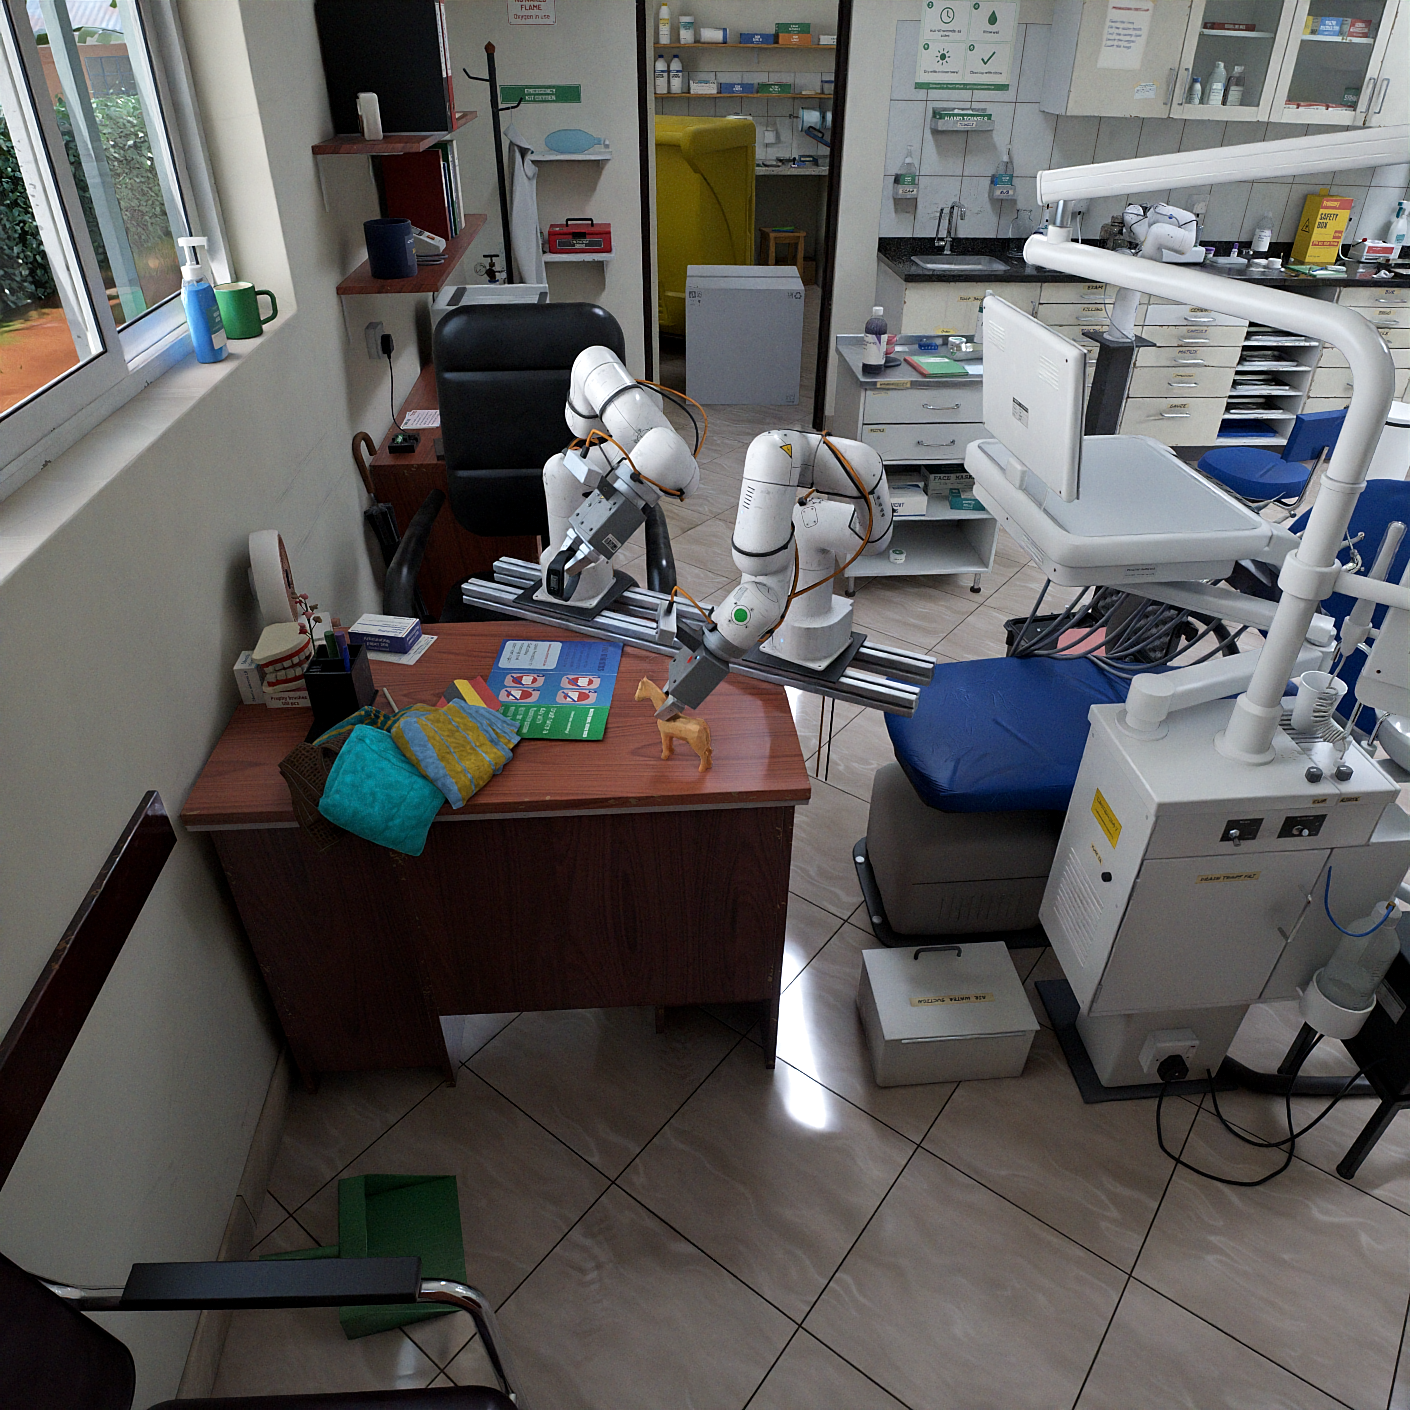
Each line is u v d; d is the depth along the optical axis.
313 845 1.496
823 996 2.143
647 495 1.485
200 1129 1.544
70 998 1.177
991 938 2.264
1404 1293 1.611
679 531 4.087
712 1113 1.910
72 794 1.235
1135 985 1.691
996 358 1.760
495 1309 1.606
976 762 1.995
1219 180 1.412
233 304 1.926
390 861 1.605
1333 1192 1.764
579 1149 1.846
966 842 2.120
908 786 2.269
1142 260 1.464
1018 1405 1.488
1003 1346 1.559
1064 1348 1.555
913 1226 1.725
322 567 2.298
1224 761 1.526
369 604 2.699
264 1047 1.826
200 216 2.021
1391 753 1.607
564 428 2.469
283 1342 1.556
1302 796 1.462
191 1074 1.524
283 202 2.088
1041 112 4.287
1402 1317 1.579
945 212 4.498
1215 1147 1.843
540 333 2.365
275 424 2.014
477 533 2.592
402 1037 1.854
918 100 4.231
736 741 1.657
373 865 1.607
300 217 2.199
